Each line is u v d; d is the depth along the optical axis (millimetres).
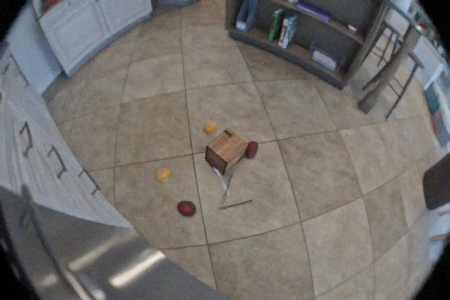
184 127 1043
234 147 841
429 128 1142
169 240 777
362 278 626
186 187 894
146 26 1642
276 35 1260
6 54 335
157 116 1077
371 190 870
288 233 794
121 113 1091
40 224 130
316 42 1176
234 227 813
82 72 1335
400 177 895
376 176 909
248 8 1260
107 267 266
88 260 232
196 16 1701
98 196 690
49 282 94
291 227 807
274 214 838
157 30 1573
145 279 339
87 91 1205
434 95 1138
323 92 1197
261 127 1048
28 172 249
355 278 636
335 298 597
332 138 1026
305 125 1062
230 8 1162
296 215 833
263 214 839
